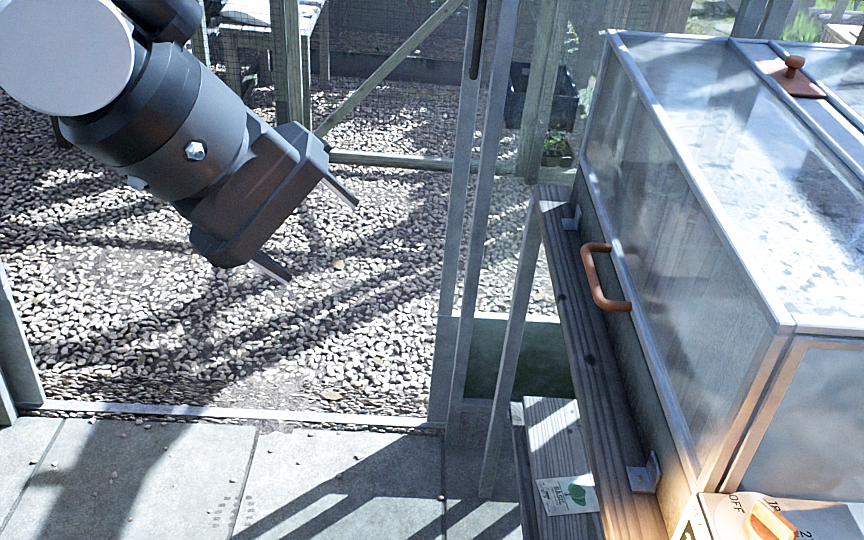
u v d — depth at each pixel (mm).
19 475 1627
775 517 559
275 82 2642
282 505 1611
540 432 1387
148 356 1961
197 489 1627
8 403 1708
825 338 516
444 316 1614
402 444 1775
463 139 1360
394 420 1828
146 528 1543
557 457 1341
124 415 1782
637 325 801
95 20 361
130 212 2511
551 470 1316
